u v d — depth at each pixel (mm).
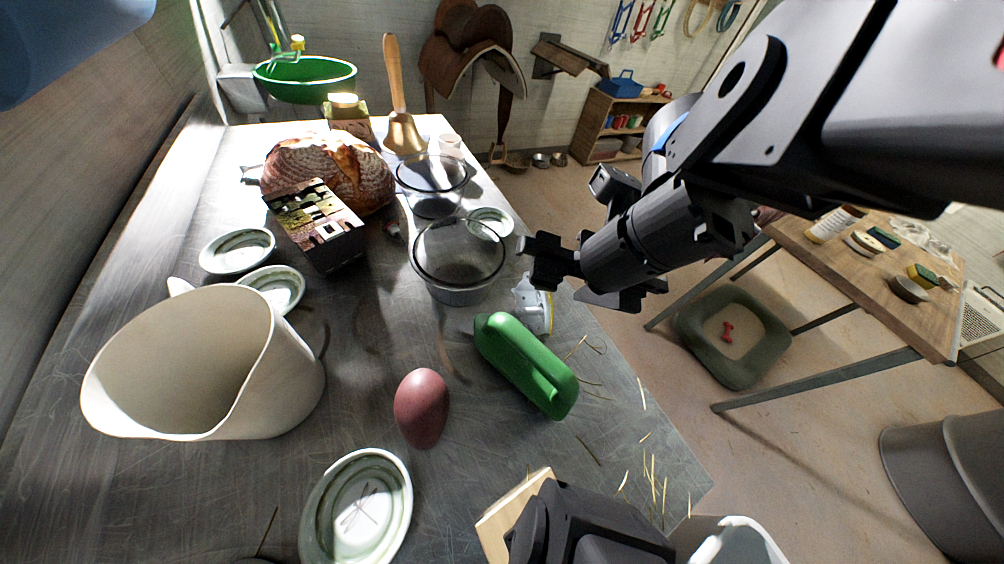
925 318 666
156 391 192
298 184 357
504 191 2165
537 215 2020
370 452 240
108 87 331
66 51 158
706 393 1286
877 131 52
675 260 158
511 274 435
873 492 1079
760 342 1461
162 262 333
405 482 230
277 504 223
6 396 173
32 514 154
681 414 1201
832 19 64
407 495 225
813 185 95
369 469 241
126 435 139
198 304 210
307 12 1239
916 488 1027
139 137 369
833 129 62
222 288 210
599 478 271
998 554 787
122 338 174
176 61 500
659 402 1224
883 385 1473
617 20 1949
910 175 55
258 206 451
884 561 914
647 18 1932
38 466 166
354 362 311
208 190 459
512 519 231
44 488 166
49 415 182
